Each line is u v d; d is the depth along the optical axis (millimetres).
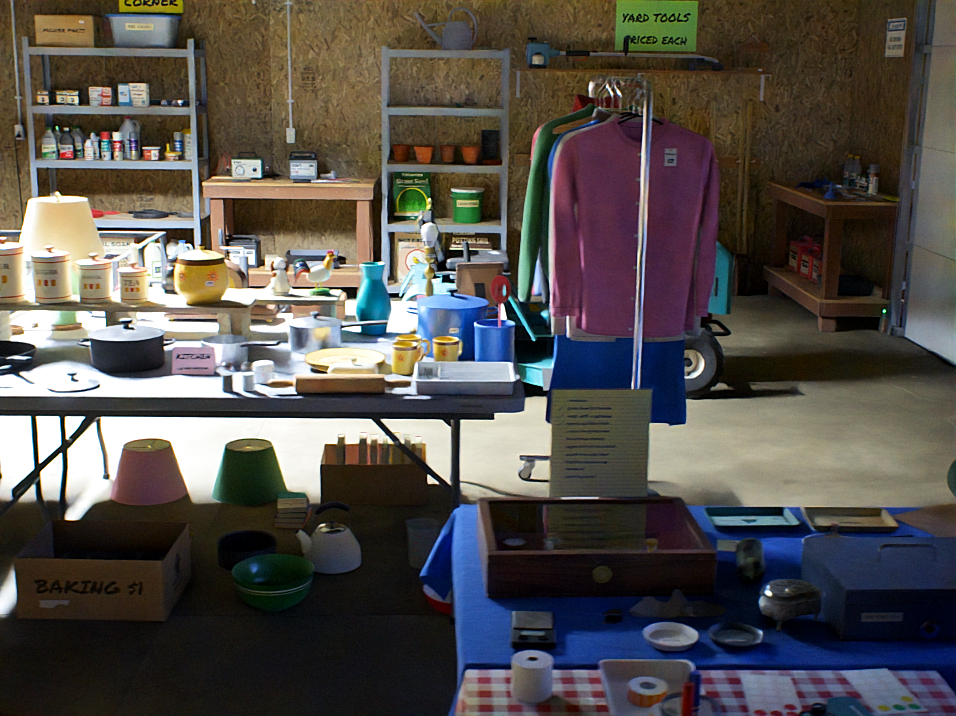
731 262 6583
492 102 9413
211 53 9290
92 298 4159
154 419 6079
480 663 2045
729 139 9513
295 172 9234
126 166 8981
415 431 5941
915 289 7968
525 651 1962
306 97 9376
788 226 9673
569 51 9192
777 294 9597
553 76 9380
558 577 2291
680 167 3696
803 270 9115
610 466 2714
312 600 4061
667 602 2272
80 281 4159
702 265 3762
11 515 4778
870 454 5685
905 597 2127
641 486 2729
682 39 9338
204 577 4230
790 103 9462
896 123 8539
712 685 1982
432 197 9564
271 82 9346
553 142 4295
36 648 3705
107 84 9324
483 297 4716
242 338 4106
